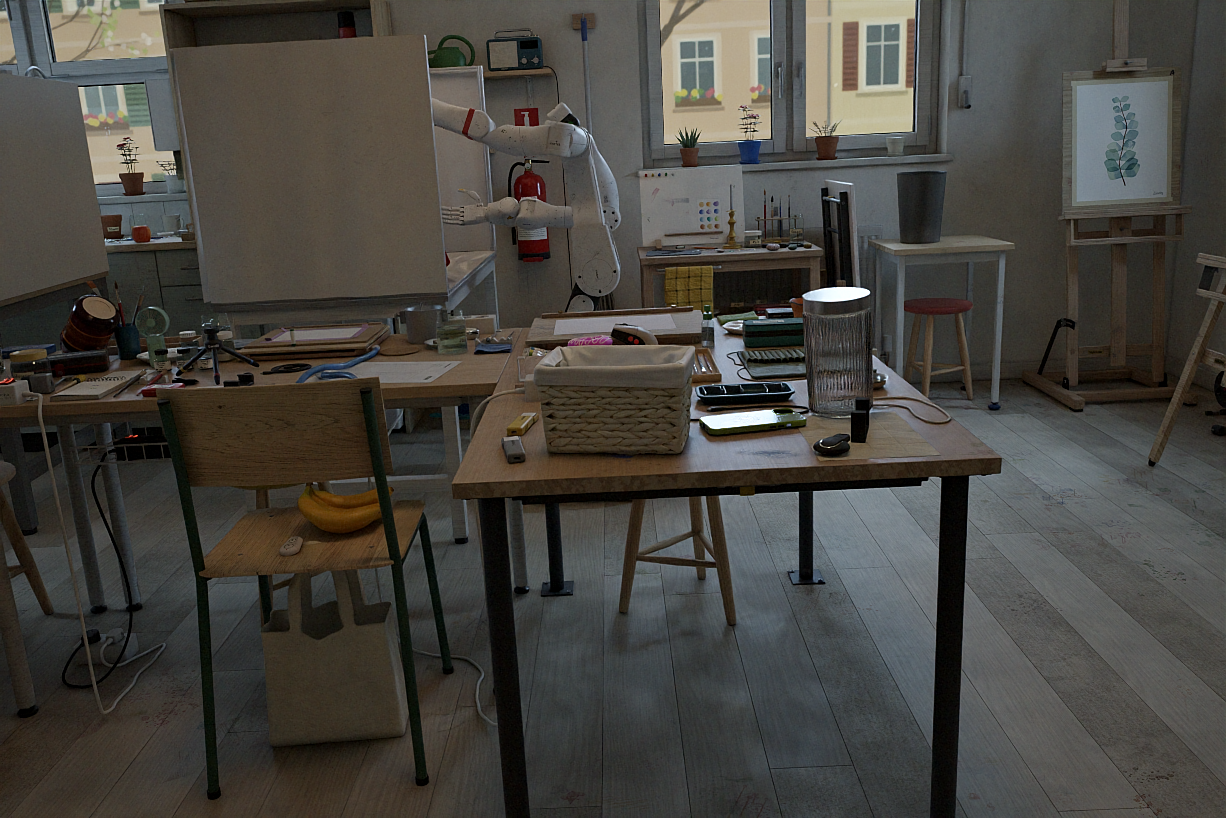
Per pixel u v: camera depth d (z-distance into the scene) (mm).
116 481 2794
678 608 2727
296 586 2092
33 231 3621
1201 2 4539
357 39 2843
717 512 2573
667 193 4583
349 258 3001
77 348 2494
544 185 4651
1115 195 4388
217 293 3038
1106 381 4844
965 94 4612
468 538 3295
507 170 4751
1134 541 3005
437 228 2979
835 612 2658
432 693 2362
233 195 2958
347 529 2097
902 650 2447
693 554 3076
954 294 4895
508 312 4918
